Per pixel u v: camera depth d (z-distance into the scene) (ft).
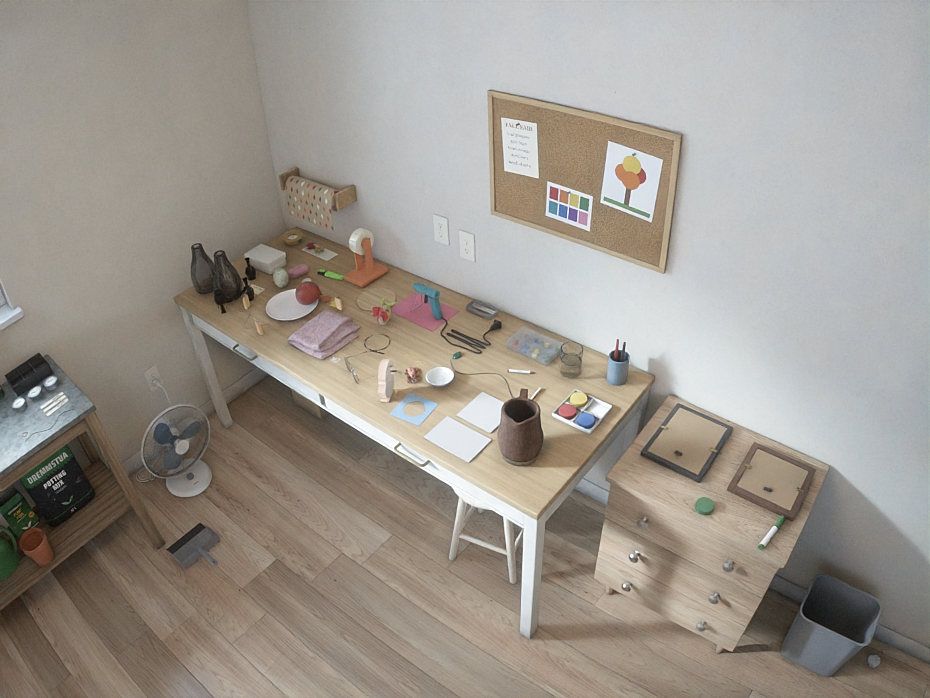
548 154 6.652
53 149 6.982
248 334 8.176
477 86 6.793
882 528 6.265
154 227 8.617
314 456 9.907
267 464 9.802
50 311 7.737
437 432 6.772
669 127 5.709
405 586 8.157
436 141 7.569
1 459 6.345
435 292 8.024
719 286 6.236
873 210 4.857
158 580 8.190
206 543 8.518
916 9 3.808
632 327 7.195
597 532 8.670
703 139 5.560
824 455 6.363
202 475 9.510
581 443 6.592
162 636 7.533
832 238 5.233
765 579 5.819
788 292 5.778
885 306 5.187
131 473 9.660
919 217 4.607
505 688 7.045
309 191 9.022
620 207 6.443
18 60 6.153
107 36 6.934
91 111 7.198
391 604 7.958
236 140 9.153
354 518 9.006
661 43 5.312
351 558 8.500
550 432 6.726
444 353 7.744
